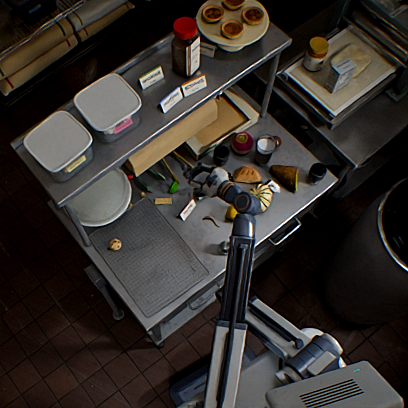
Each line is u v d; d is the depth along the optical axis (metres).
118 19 3.370
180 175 1.941
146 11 3.153
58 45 3.009
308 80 1.882
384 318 2.177
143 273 1.847
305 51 1.917
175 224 1.884
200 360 2.604
